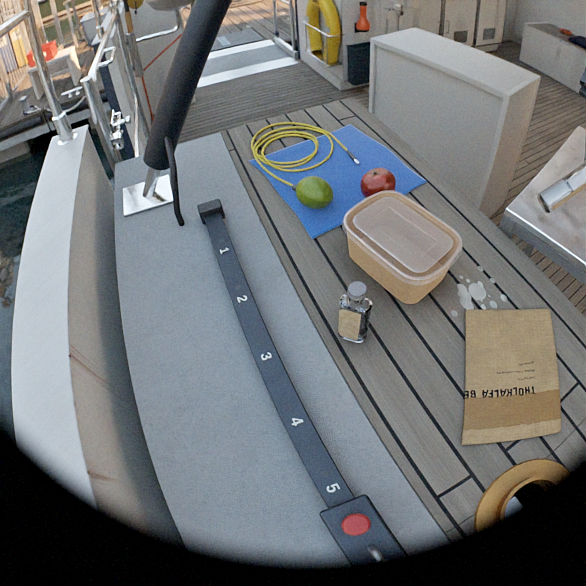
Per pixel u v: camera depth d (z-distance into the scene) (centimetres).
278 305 51.0
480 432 31.6
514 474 25.3
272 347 43.5
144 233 63.2
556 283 135.9
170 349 44.6
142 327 47.3
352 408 37.5
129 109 169.3
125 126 172.9
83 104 336.4
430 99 158.4
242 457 32.2
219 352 44.7
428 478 28.2
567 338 39.7
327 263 56.9
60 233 50.0
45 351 32.7
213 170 77.7
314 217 64.9
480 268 53.2
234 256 56.3
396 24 274.9
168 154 60.4
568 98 280.5
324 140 84.0
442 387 38.3
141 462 34.9
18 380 28.2
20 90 387.6
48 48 327.9
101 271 60.4
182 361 43.2
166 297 52.0
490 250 55.9
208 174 76.6
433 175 72.6
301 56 352.0
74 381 31.5
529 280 49.7
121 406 40.7
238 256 58.8
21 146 336.7
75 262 48.9
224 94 302.3
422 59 150.5
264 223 64.7
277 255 58.9
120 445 32.7
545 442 27.8
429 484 27.4
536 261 148.2
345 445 33.4
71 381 30.2
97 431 29.6
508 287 49.4
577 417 28.9
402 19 274.5
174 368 42.2
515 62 346.6
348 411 37.2
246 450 33.0
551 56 308.5
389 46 163.6
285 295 52.4
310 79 315.7
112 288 63.2
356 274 54.8
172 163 59.6
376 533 20.8
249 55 374.2
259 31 444.3
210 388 40.1
